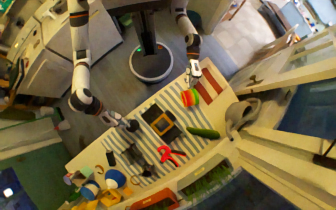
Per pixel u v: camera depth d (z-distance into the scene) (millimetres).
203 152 606
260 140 383
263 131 394
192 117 609
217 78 605
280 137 279
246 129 521
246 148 407
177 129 550
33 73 712
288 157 189
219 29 1520
